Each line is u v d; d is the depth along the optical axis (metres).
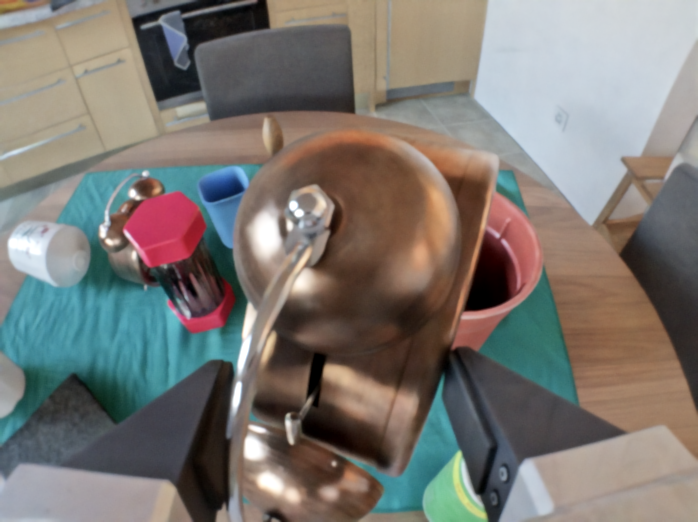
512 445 0.062
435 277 0.075
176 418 0.071
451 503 0.260
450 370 0.090
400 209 0.072
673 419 0.390
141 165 0.719
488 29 1.928
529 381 0.078
